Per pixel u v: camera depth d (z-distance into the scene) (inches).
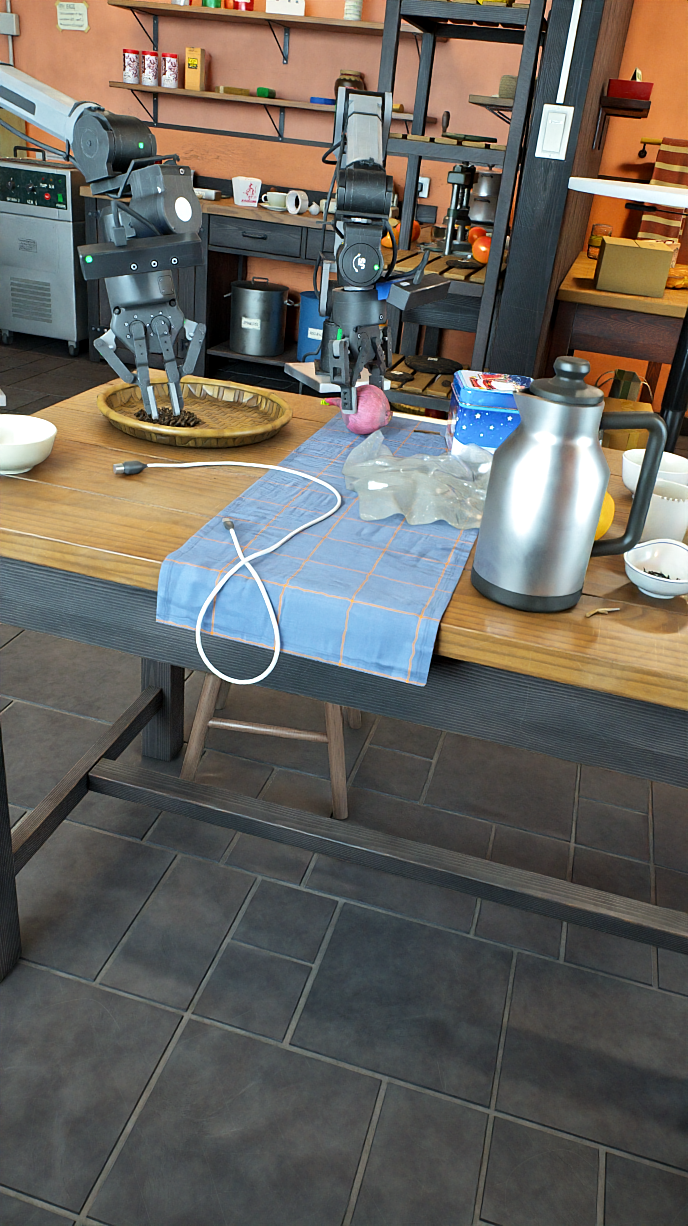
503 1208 44.78
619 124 157.96
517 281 94.19
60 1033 50.72
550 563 34.20
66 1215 42.62
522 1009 55.24
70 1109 46.97
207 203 161.34
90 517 39.08
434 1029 53.38
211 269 169.04
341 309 49.40
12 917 52.83
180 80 174.03
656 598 37.62
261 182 178.07
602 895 54.87
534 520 33.50
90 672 82.93
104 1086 48.25
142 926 57.90
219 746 75.17
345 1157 46.21
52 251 172.75
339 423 55.09
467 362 182.30
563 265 113.29
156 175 37.25
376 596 34.80
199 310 171.00
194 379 56.21
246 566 36.16
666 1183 46.71
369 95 53.81
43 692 79.42
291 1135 46.93
